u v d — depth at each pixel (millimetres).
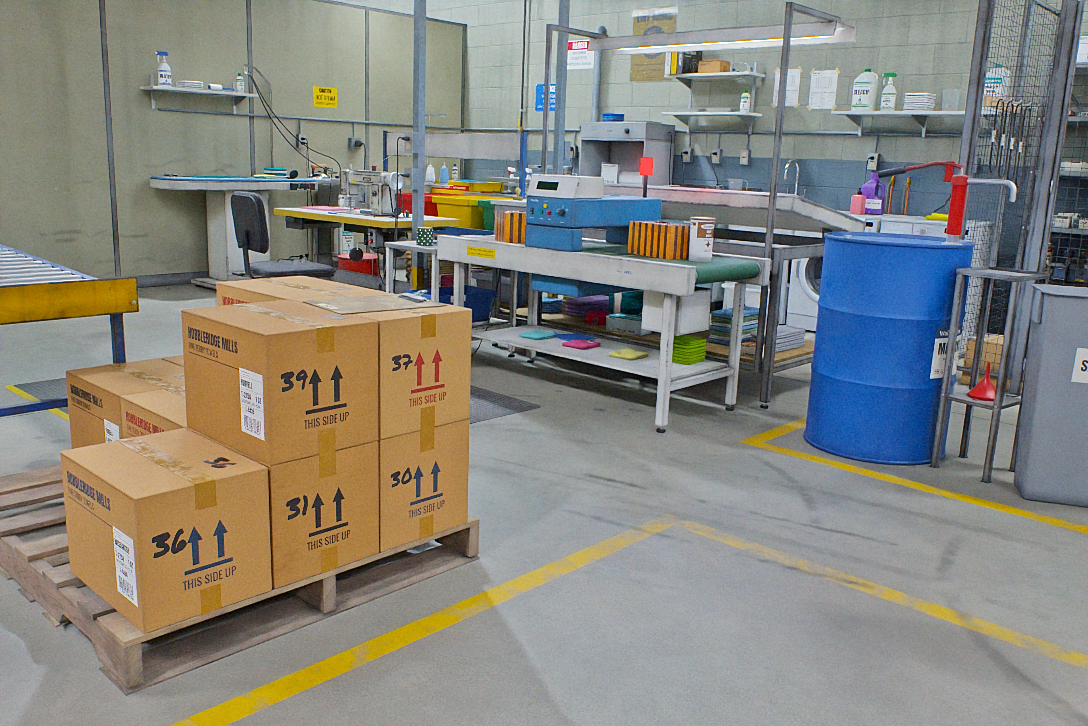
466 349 2465
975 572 2685
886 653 2212
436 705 1934
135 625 1950
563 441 3795
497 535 2823
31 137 6644
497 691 1994
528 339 4739
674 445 3800
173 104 7364
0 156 6518
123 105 7080
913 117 6263
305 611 2275
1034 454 3259
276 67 7964
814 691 2039
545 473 3399
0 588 2354
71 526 2140
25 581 2304
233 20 7603
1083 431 3194
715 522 2993
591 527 2913
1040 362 3190
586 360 4316
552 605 2391
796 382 5013
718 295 7211
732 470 3514
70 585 2158
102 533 2007
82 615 2045
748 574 2618
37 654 2058
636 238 4247
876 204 6384
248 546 2074
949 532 2981
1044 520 3116
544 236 4220
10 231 6655
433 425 2426
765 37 4549
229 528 2030
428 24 9071
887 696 2029
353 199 8270
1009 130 5187
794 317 6648
